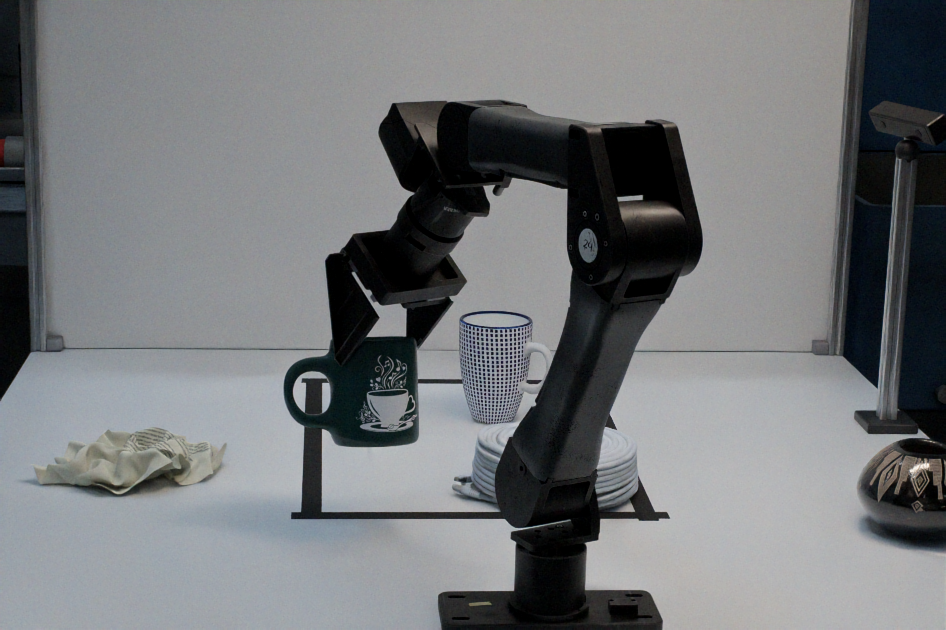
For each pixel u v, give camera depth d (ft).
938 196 10.991
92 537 5.791
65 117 7.813
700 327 8.237
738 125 8.036
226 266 8.013
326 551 5.721
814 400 7.528
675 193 4.760
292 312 8.083
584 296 4.746
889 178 10.944
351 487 6.321
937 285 9.238
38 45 7.727
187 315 8.051
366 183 7.974
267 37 7.798
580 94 7.953
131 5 7.725
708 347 8.262
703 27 7.925
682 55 7.947
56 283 7.975
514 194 8.034
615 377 4.899
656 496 6.308
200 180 7.918
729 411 7.341
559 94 7.946
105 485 6.263
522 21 7.862
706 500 6.280
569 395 4.893
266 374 7.708
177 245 7.976
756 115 8.032
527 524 5.126
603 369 4.854
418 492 6.287
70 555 5.636
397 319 8.125
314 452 6.687
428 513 6.081
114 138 7.849
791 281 8.219
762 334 8.266
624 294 4.691
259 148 7.904
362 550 5.737
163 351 8.033
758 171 8.091
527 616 5.148
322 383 7.594
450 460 6.639
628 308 4.711
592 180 4.593
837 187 8.125
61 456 6.575
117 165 7.876
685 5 7.898
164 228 7.954
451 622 5.116
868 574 5.645
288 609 5.265
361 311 5.624
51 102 7.794
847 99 7.981
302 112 7.882
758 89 8.006
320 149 7.925
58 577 5.460
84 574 5.488
